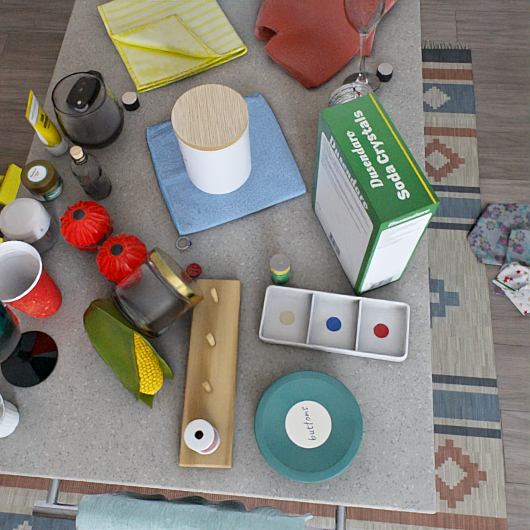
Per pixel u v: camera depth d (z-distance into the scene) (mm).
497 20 2122
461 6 2158
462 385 1576
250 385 694
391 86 872
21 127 2005
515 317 1654
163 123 846
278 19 891
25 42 2170
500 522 1433
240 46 898
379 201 549
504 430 1527
